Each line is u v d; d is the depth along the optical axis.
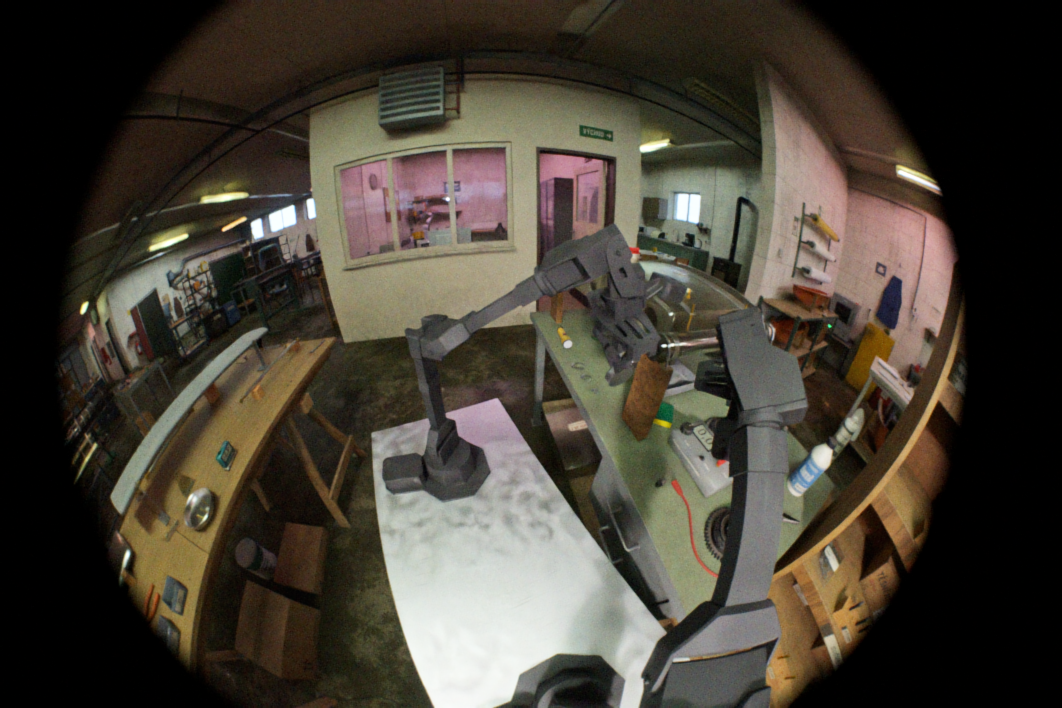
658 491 0.469
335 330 3.206
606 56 1.335
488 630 0.300
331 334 3.095
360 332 2.830
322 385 2.094
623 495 0.504
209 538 0.216
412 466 0.610
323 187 1.922
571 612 0.327
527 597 0.366
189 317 2.390
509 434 0.782
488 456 0.708
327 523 0.989
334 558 0.823
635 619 0.286
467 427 0.809
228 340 3.185
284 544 0.741
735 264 3.609
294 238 7.336
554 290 0.318
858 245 1.098
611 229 0.269
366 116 1.642
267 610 0.330
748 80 0.781
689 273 0.802
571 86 1.765
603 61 1.440
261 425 0.610
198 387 0.507
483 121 1.917
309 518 0.983
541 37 1.161
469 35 1.104
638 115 1.961
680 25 0.549
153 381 1.731
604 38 1.045
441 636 0.279
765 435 0.120
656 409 0.552
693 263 4.736
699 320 0.573
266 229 6.753
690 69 1.097
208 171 1.423
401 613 0.311
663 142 3.272
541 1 0.663
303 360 0.990
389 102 1.406
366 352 2.635
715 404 0.688
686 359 0.935
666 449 0.570
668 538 0.367
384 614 0.637
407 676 0.386
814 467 0.284
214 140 0.842
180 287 3.694
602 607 0.327
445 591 0.372
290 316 3.951
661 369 0.503
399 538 0.473
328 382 2.139
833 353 1.905
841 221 1.204
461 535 0.496
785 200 1.096
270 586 0.536
